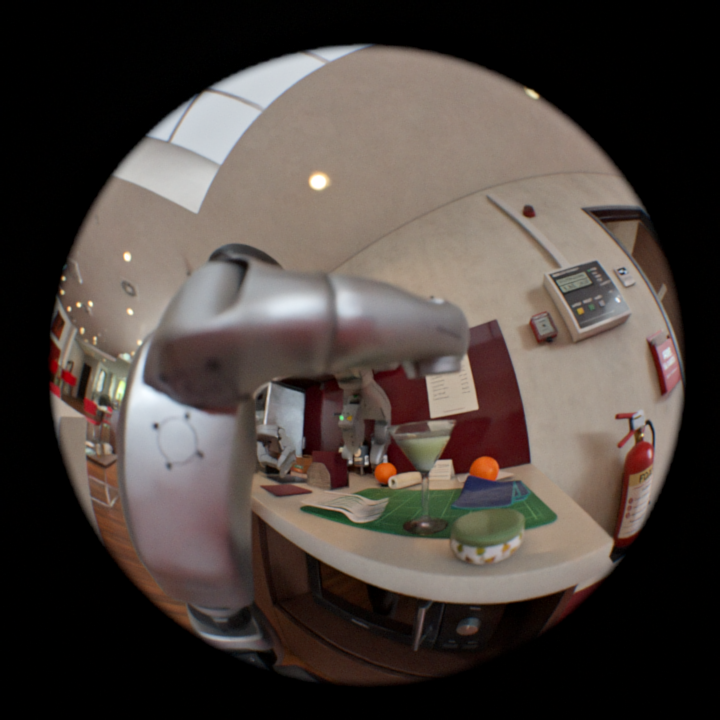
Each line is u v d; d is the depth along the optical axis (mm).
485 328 746
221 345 63
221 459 100
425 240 1175
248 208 1088
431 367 157
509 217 773
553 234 562
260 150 635
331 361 105
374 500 388
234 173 739
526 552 80
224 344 64
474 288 840
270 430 389
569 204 446
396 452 828
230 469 103
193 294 63
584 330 390
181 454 79
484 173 809
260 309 73
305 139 647
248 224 1235
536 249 636
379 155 823
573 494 298
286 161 790
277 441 391
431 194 1101
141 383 67
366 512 283
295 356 90
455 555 125
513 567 68
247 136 474
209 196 831
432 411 791
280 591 248
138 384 65
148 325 2128
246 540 95
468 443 649
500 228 806
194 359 59
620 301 250
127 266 898
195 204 887
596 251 362
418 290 1070
